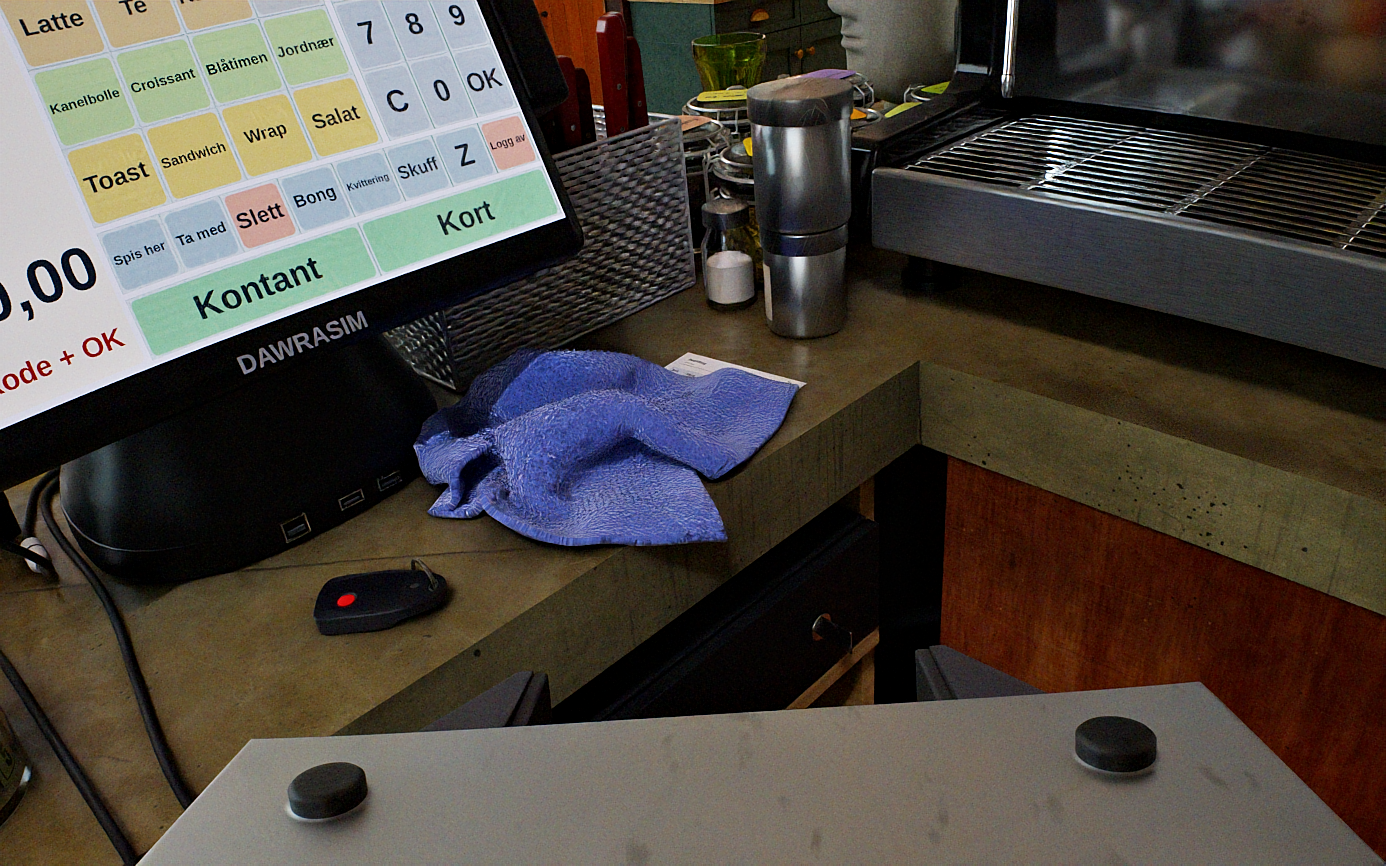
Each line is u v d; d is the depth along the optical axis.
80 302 0.421
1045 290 0.800
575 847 0.070
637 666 0.630
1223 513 0.594
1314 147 0.730
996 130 0.832
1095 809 0.069
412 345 0.736
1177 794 0.070
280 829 0.074
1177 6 0.757
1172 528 0.623
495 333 0.732
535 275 0.580
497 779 0.080
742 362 0.727
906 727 0.083
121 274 0.433
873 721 0.085
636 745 0.083
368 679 0.464
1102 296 0.654
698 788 0.076
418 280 0.523
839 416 0.656
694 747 0.082
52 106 0.418
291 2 0.491
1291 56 0.713
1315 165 0.698
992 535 0.732
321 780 0.077
